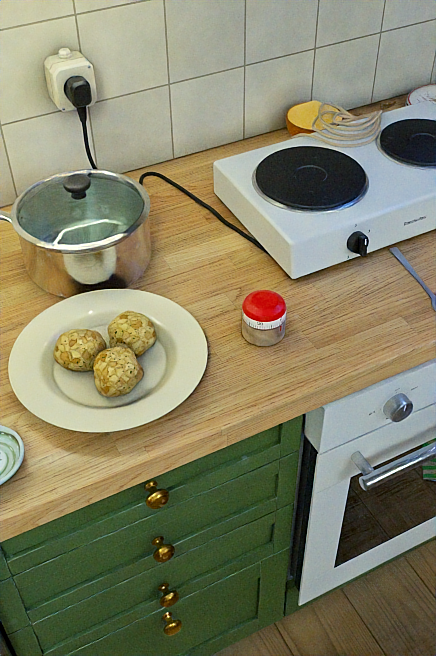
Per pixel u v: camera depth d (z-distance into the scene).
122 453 0.957
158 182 1.391
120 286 1.167
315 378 1.044
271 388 1.032
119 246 1.119
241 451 1.127
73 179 1.130
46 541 1.036
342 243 1.185
